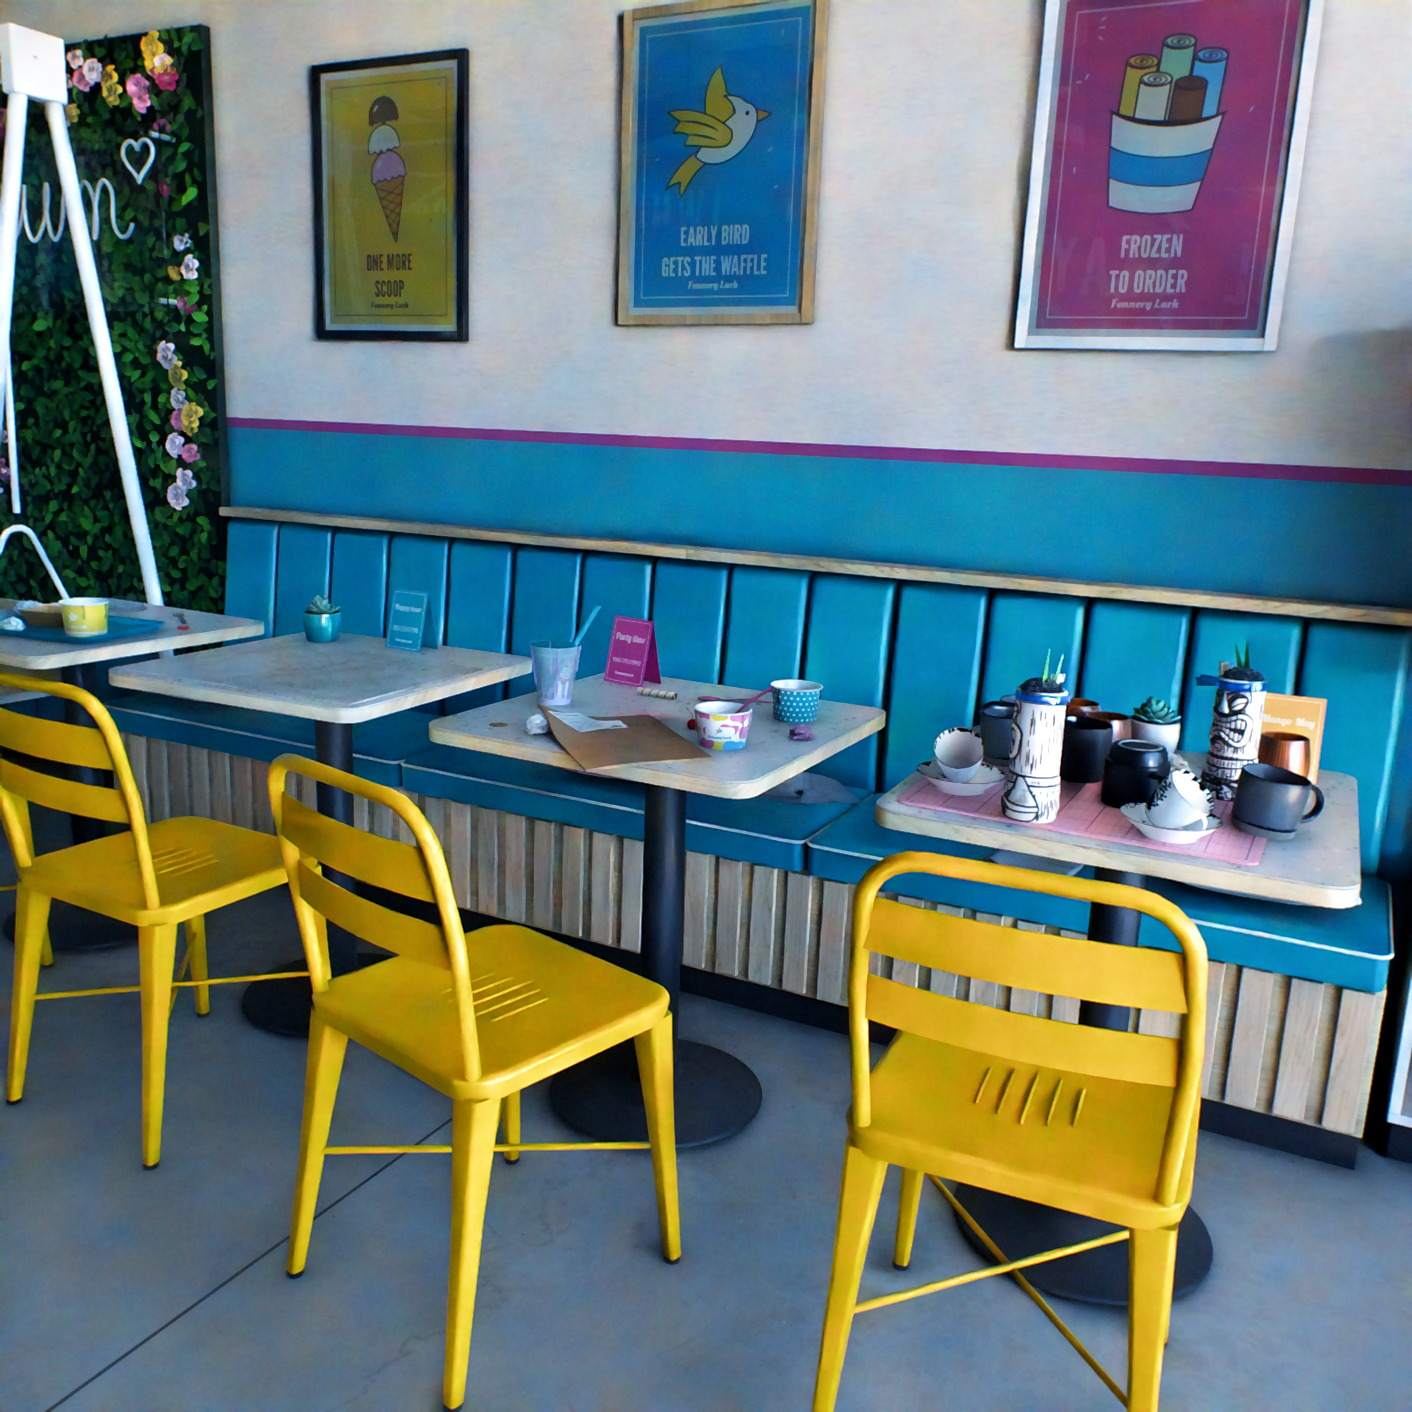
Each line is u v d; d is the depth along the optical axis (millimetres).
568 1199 2105
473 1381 1701
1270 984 2230
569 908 2921
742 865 2696
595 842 2854
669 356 3145
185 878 2252
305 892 1746
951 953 1369
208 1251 1941
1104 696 2694
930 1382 1731
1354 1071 2191
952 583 2811
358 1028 1729
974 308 2782
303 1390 1674
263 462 3834
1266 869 1581
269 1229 1998
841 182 2869
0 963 2898
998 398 2792
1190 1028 1302
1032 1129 1544
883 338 2887
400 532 3562
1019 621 2764
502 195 3285
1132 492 2697
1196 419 2614
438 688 2460
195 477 3928
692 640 3135
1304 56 2396
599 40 3083
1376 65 2365
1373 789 2475
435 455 3531
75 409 4068
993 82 2682
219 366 3821
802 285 2931
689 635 3138
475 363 3415
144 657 4236
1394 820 2574
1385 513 2486
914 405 2881
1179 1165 1369
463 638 3456
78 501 4159
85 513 4161
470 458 3478
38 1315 1792
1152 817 1677
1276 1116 2326
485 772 2971
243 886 2230
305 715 2278
